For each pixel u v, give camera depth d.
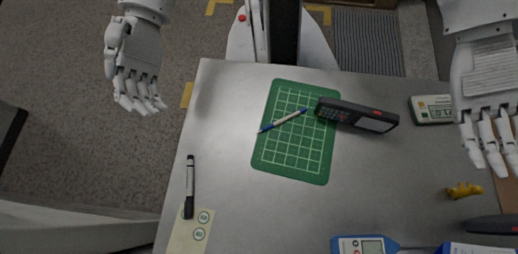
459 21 0.258
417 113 0.531
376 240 0.435
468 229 0.446
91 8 1.685
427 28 1.595
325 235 0.460
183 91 1.430
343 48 1.527
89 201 1.204
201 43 1.559
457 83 0.281
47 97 1.425
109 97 1.420
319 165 0.507
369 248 0.430
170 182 0.499
